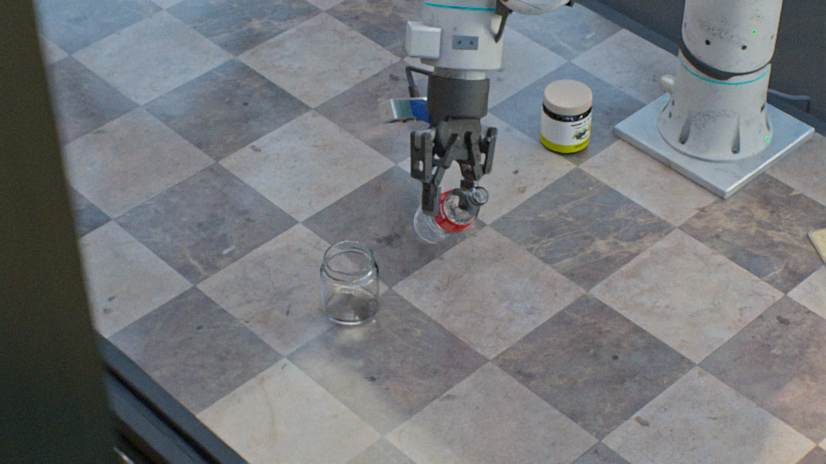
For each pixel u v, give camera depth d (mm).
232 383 1957
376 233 2159
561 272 2101
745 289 2076
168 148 2295
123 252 2132
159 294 2073
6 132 367
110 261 2119
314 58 2455
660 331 2020
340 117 2346
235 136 2314
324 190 2225
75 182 2239
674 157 2251
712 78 2176
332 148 2293
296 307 2054
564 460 1866
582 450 1877
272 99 2379
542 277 2094
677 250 2132
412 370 1972
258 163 2269
